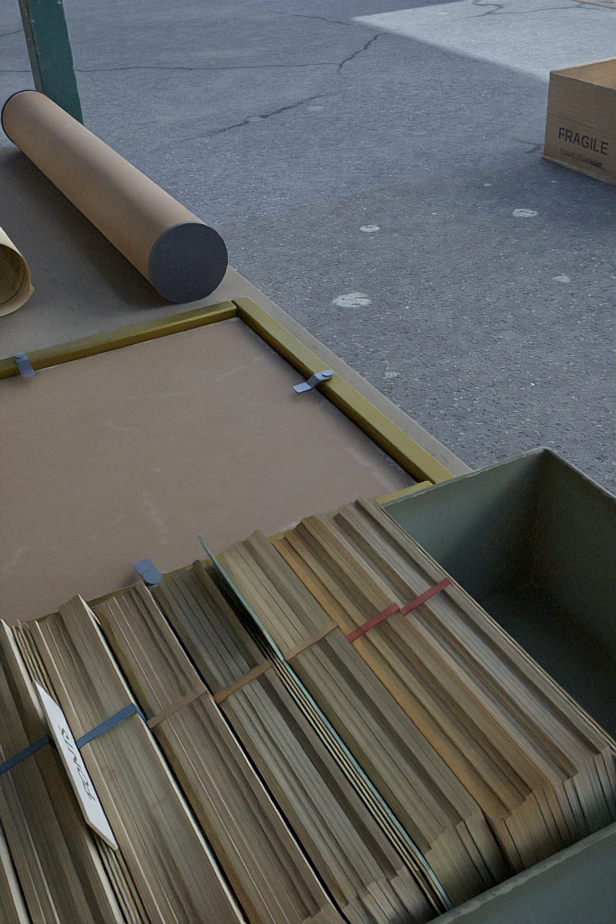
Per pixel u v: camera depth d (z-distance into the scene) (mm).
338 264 1365
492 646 315
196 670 324
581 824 293
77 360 665
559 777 278
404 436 556
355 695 301
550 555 450
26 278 753
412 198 1561
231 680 310
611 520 402
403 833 265
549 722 289
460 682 301
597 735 281
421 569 346
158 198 769
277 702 300
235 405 607
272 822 264
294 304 1268
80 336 714
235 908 247
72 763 276
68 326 728
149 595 340
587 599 434
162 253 723
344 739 293
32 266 824
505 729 292
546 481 435
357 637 324
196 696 300
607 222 1440
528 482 435
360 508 377
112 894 253
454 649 319
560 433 994
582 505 417
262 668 308
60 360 662
